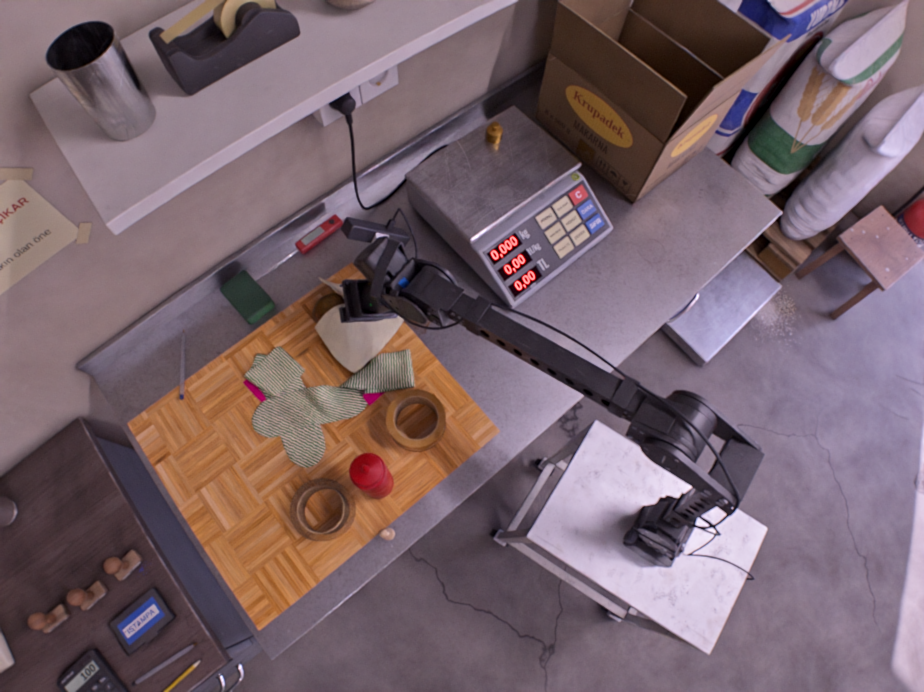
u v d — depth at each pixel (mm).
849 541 1694
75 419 1048
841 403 1873
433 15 589
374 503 905
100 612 914
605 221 1071
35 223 672
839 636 1582
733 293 1935
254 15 517
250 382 973
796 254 1931
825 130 1586
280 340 1007
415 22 584
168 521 1155
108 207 488
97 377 973
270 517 892
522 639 1584
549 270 1032
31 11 483
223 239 970
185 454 926
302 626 833
